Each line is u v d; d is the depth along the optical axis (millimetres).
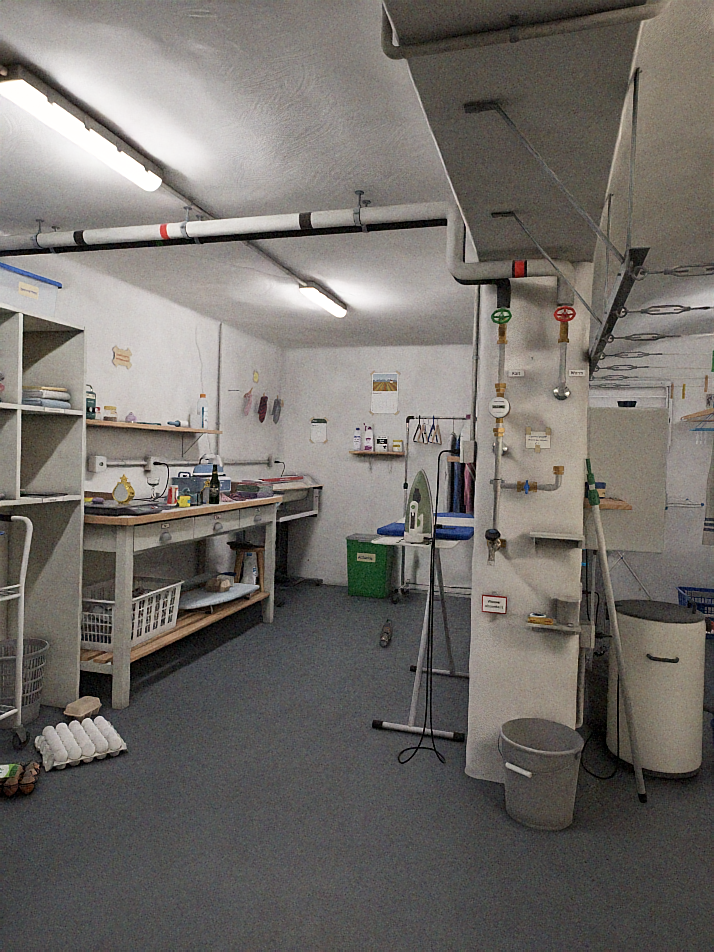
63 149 2113
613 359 5170
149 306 4038
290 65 1614
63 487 2963
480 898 1783
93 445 3596
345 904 1743
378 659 3792
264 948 1585
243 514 4057
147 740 2670
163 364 4196
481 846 2016
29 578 3023
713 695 3393
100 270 3539
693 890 1852
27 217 2753
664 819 2207
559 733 2306
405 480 5336
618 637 2318
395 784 2372
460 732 2831
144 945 1586
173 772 2414
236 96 1759
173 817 2124
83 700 2891
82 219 2748
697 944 1650
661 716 2451
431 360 5592
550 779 2094
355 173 2215
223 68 1633
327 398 5870
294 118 1863
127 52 1586
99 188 2413
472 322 4594
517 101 1285
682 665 2442
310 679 3427
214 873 1853
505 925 1686
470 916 1714
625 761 2535
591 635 2396
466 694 3281
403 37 1100
